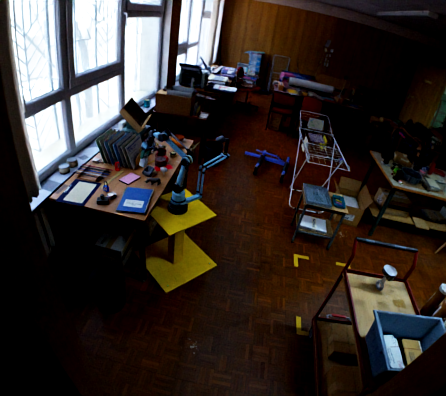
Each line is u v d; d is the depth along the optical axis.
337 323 2.030
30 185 1.676
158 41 3.919
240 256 2.768
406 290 1.648
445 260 3.061
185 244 2.785
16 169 0.602
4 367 1.309
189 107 3.703
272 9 7.049
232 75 5.931
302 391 1.750
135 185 2.251
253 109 6.745
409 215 3.391
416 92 7.048
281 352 1.990
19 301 0.700
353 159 5.147
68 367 0.997
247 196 3.639
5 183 0.574
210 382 1.752
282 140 5.362
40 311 0.782
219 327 2.113
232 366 1.865
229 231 3.048
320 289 2.536
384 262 2.928
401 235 3.379
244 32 7.519
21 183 0.629
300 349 2.022
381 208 3.083
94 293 1.911
